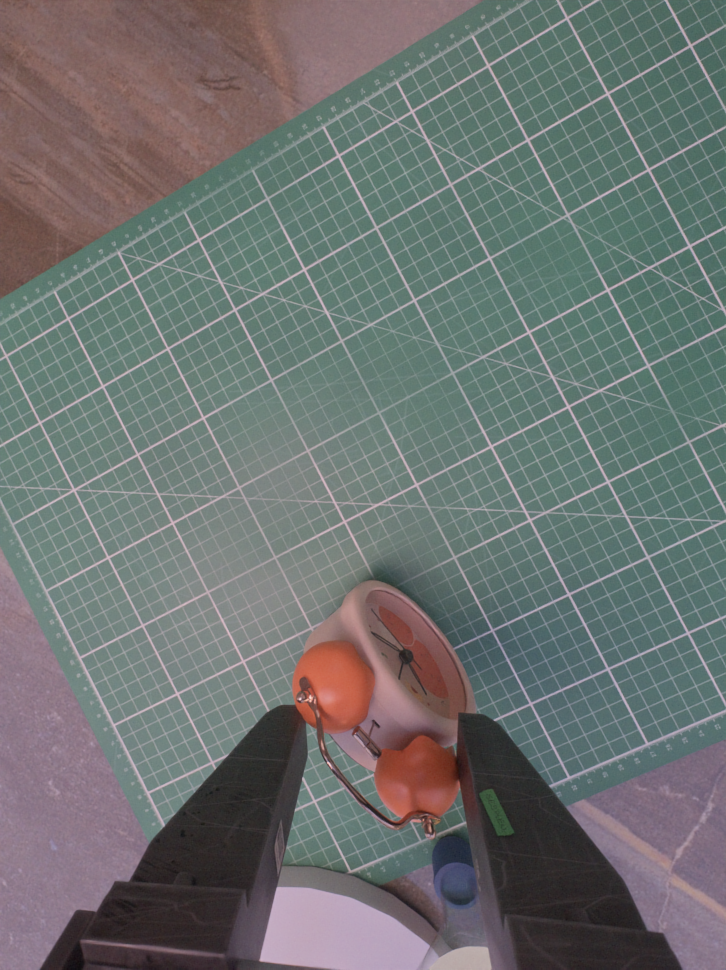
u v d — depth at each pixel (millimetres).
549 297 248
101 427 274
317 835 269
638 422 246
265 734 160
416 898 267
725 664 245
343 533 262
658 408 244
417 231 253
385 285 256
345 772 266
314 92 259
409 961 251
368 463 260
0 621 287
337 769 145
